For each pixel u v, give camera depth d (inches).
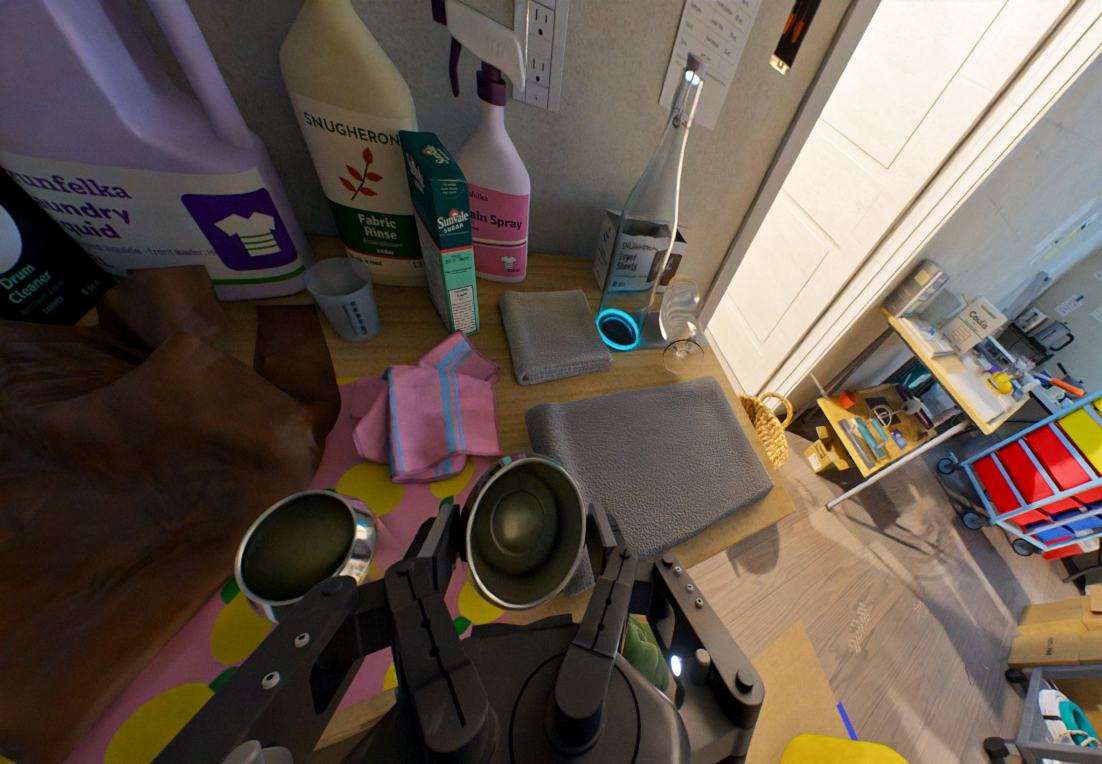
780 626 48.50
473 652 2.98
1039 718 51.26
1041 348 102.18
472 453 12.27
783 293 63.68
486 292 18.06
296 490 9.61
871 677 49.68
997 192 41.48
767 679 43.40
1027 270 76.83
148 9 9.40
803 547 58.76
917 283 48.19
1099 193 57.69
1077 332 100.00
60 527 7.31
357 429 10.61
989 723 53.73
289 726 2.41
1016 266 70.35
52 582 6.72
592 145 18.67
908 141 42.09
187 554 7.75
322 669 3.17
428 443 11.91
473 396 13.53
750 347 73.26
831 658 48.83
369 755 2.11
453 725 2.12
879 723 46.01
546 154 18.03
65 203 8.36
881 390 82.71
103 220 8.92
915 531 75.59
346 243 13.75
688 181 22.95
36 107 7.09
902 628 57.66
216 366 8.82
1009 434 117.88
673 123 11.94
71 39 6.79
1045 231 60.98
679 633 4.00
